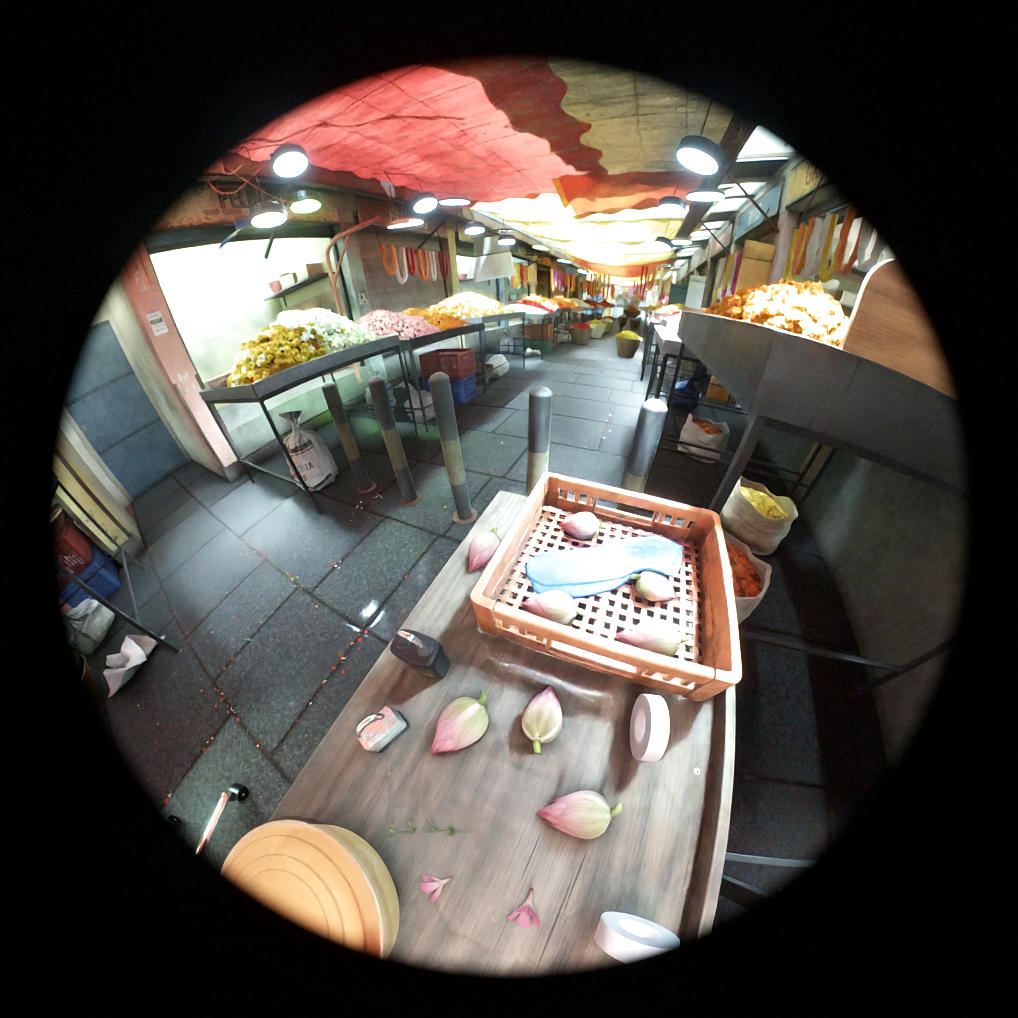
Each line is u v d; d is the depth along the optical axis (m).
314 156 1.246
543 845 0.190
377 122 1.029
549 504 0.568
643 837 0.186
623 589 0.411
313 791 0.215
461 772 0.248
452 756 0.261
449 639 0.374
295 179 1.317
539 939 0.121
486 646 0.366
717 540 0.378
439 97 0.887
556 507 0.565
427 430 2.500
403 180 2.061
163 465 2.334
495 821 0.210
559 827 0.190
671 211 1.717
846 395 0.266
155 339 1.164
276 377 1.165
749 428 0.403
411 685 0.323
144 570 1.268
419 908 0.141
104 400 1.511
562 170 2.048
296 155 0.879
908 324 0.167
